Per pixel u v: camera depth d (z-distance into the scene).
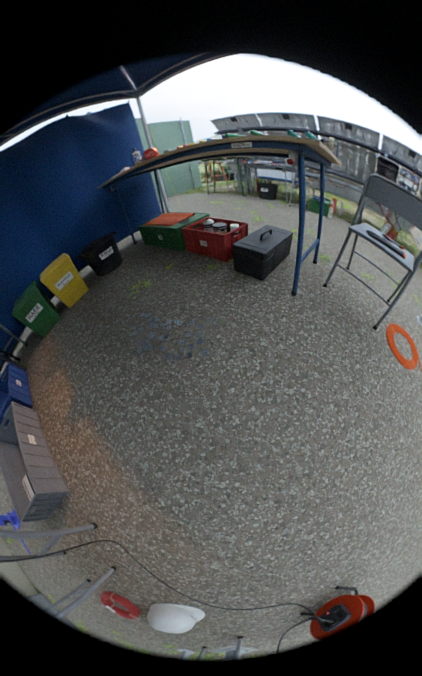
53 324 1.103
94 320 1.019
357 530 0.280
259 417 0.615
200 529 0.427
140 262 1.300
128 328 0.922
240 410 0.639
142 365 0.791
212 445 0.588
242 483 0.505
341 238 1.265
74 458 0.590
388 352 0.632
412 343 0.610
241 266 0.980
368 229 0.500
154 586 0.251
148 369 0.776
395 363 0.595
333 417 0.561
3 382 0.703
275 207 1.808
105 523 0.431
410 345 0.613
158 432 0.633
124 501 0.493
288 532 0.372
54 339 1.023
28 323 0.878
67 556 0.263
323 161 0.333
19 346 1.134
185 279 1.064
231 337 0.800
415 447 0.360
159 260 1.255
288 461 0.518
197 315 0.893
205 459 0.565
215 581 0.278
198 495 0.499
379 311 0.765
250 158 1.794
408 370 0.555
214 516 0.451
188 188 3.196
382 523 0.240
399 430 0.440
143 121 0.510
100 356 0.857
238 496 0.482
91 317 1.043
